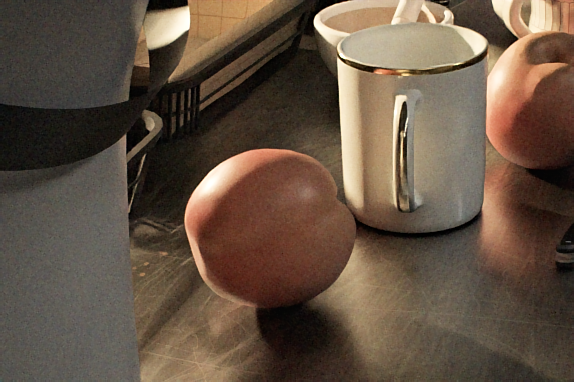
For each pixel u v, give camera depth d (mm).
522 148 723
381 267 644
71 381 215
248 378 555
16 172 187
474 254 652
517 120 714
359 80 650
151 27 230
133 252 674
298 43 957
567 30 791
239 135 823
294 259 567
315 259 572
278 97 886
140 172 709
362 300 614
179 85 781
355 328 590
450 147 656
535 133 712
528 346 568
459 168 664
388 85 640
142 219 712
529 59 720
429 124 647
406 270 640
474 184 677
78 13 179
